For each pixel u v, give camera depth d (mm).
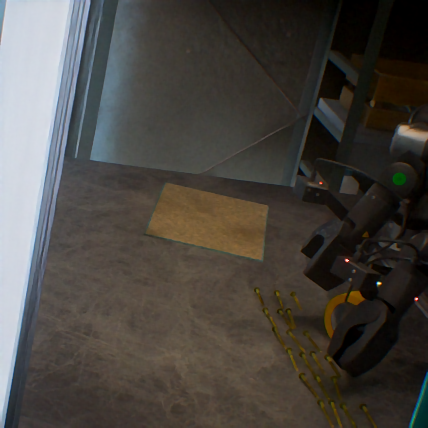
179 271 2301
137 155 3502
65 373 1827
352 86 3320
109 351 1924
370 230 2045
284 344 2058
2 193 2041
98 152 3487
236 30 3364
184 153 3513
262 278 2344
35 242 1429
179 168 3533
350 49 3420
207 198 2744
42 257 1439
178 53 3378
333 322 2107
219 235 2521
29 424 1667
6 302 1675
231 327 2098
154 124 3465
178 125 3473
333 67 3439
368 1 3364
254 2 3334
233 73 3419
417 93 3137
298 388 1921
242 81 3432
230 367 1948
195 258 2381
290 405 1861
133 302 2124
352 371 1920
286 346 2064
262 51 3398
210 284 2267
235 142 3513
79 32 1323
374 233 2055
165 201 2670
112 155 3495
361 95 3025
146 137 3480
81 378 1821
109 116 3441
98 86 2950
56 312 2027
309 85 3446
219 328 2085
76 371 1839
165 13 3324
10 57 2275
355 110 3042
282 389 1907
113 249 2348
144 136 3478
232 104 3460
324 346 2093
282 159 3551
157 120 3460
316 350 2071
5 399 1522
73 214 2495
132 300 2131
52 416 1698
